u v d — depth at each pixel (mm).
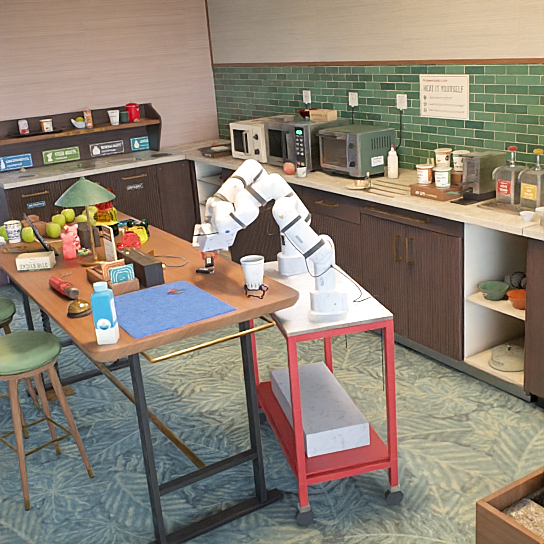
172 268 3115
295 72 5605
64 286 2843
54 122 6057
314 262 2624
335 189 4405
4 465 3439
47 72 5963
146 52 6361
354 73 5011
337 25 5065
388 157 4480
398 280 4162
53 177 5577
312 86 5458
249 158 5490
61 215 3944
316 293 2742
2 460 3482
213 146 6034
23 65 5854
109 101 6283
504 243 3844
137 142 6468
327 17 5139
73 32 6002
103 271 2892
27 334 3170
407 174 4605
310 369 3425
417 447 3319
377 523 2835
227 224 2673
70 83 6078
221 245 2849
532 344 3424
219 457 3364
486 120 4122
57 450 3480
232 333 4756
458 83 4230
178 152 6257
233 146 5660
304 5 5333
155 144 6397
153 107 6503
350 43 4991
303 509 2822
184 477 2784
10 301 3655
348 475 2835
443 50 4290
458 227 3662
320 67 5322
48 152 6080
